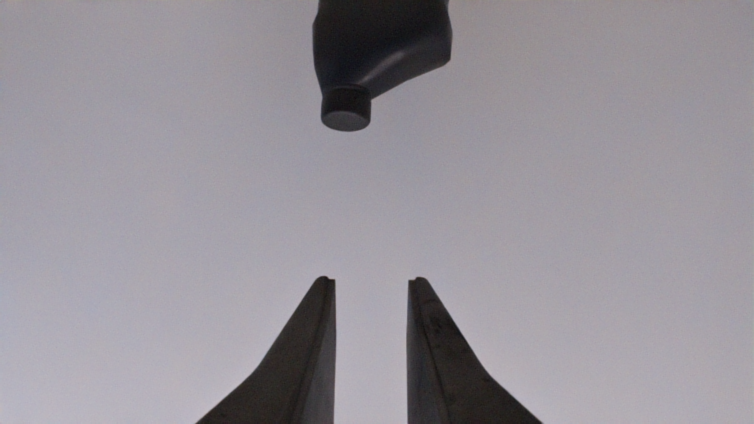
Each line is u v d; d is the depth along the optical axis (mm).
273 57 563
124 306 505
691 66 534
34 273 519
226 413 56
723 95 524
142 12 591
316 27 444
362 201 517
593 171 511
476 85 541
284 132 540
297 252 509
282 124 543
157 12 589
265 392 60
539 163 517
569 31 551
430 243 503
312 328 74
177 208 527
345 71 432
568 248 494
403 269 499
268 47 567
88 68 577
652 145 514
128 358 492
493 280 491
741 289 473
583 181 509
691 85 528
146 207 529
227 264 510
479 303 487
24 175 548
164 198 530
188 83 562
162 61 571
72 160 548
